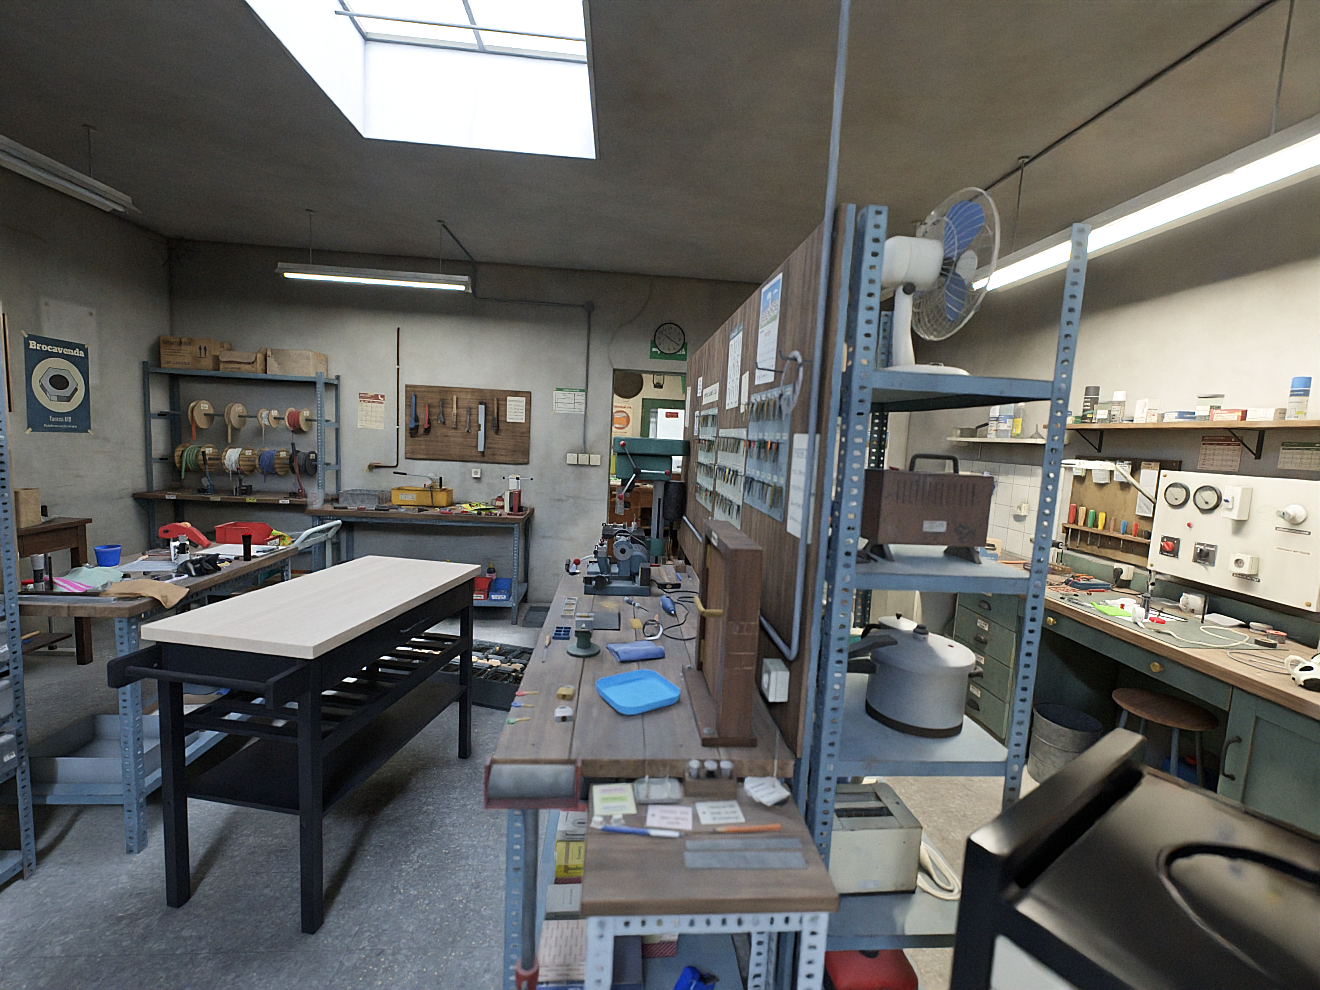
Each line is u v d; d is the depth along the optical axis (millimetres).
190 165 3123
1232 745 1808
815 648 1137
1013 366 3783
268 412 4506
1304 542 2029
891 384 1091
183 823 1752
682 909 849
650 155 2738
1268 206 2316
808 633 1132
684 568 2693
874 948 1222
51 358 3607
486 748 2719
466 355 4754
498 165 2928
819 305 1090
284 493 4679
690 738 1223
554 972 1331
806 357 1204
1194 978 645
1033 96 2131
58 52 2177
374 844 2068
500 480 4887
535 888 970
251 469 4596
